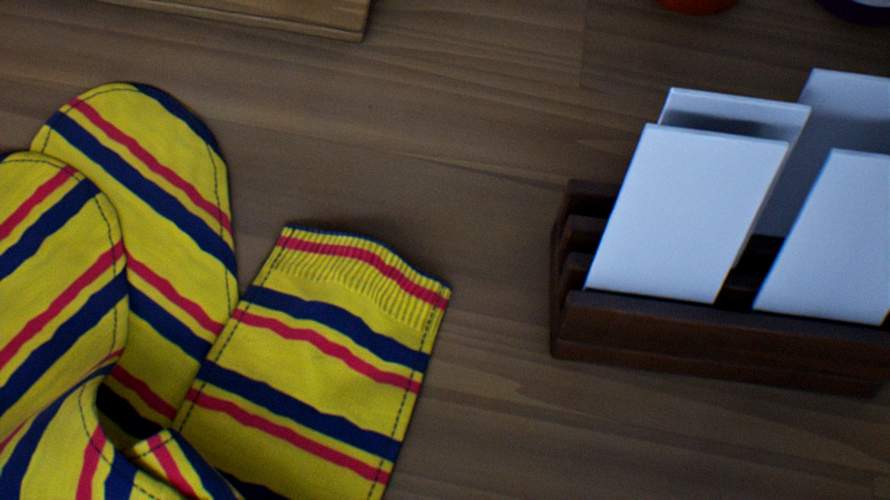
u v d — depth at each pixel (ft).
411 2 2.501
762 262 2.172
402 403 2.114
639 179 1.971
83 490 1.927
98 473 1.924
